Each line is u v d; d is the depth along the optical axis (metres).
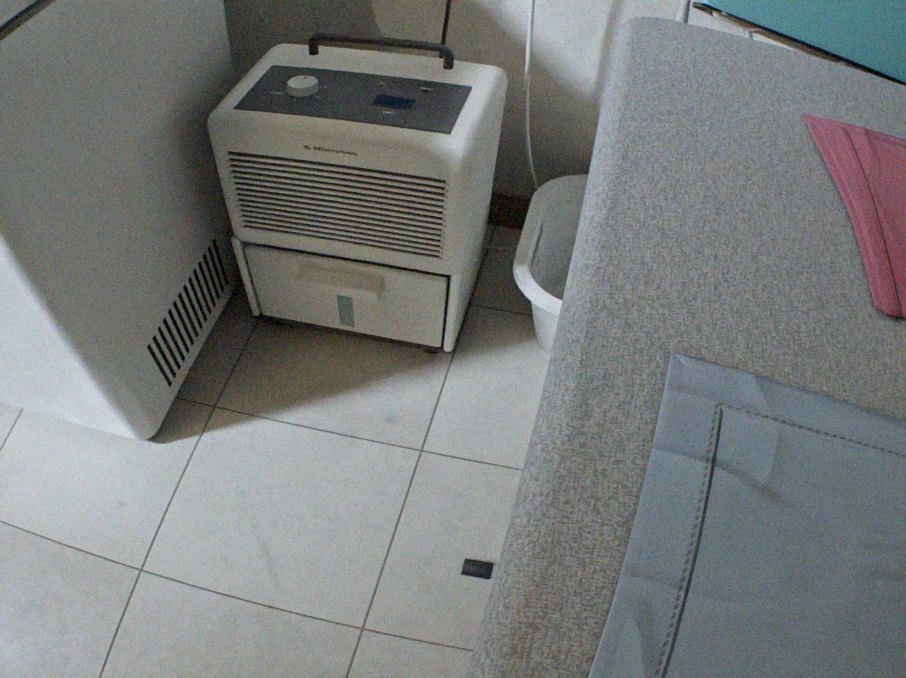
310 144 0.849
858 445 0.226
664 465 0.220
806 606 0.193
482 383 1.229
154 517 1.055
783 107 0.347
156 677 0.904
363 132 0.828
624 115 0.328
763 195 0.300
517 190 1.361
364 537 1.061
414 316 1.142
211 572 1.011
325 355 1.247
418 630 0.980
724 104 0.342
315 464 1.127
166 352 1.074
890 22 0.380
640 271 0.268
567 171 1.289
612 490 0.216
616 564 0.202
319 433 1.159
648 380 0.240
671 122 0.327
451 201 0.895
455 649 0.965
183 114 0.900
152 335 1.013
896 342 0.256
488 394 1.217
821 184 0.309
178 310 1.077
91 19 0.622
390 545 1.056
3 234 0.639
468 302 1.283
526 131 1.119
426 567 1.038
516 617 0.193
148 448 1.124
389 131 0.827
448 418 1.187
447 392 1.216
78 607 0.955
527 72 1.003
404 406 1.196
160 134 0.862
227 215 1.156
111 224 0.820
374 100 0.857
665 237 0.280
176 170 0.938
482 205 1.060
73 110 0.664
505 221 1.430
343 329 1.227
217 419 1.163
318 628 0.973
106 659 0.911
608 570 0.201
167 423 1.153
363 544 1.054
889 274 0.272
